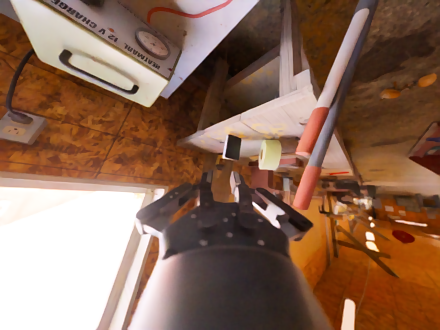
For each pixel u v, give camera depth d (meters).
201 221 0.084
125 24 0.261
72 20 0.210
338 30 0.639
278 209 0.113
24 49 0.413
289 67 0.374
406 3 0.532
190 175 0.745
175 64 0.330
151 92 0.355
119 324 0.481
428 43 0.653
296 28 0.485
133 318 0.494
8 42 0.395
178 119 0.746
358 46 0.327
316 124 0.259
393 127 1.382
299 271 0.057
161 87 0.332
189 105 0.812
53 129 0.429
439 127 1.282
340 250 3.165
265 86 0.726
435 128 1.306
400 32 0.623
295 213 0.108
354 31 0.273
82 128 0.476
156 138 0.648
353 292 1.743
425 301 1.712
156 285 0.051
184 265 0.051
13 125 0.352
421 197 7.185
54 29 0.222
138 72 0.293
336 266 2.382
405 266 2.663
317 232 2.127
